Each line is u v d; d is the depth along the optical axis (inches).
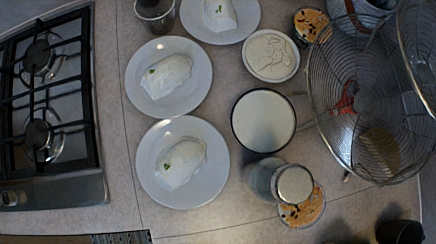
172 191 20.65
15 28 23.72
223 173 20.56
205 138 21.31
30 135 20.16
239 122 18.80
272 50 21.04
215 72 22.47
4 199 18.81
